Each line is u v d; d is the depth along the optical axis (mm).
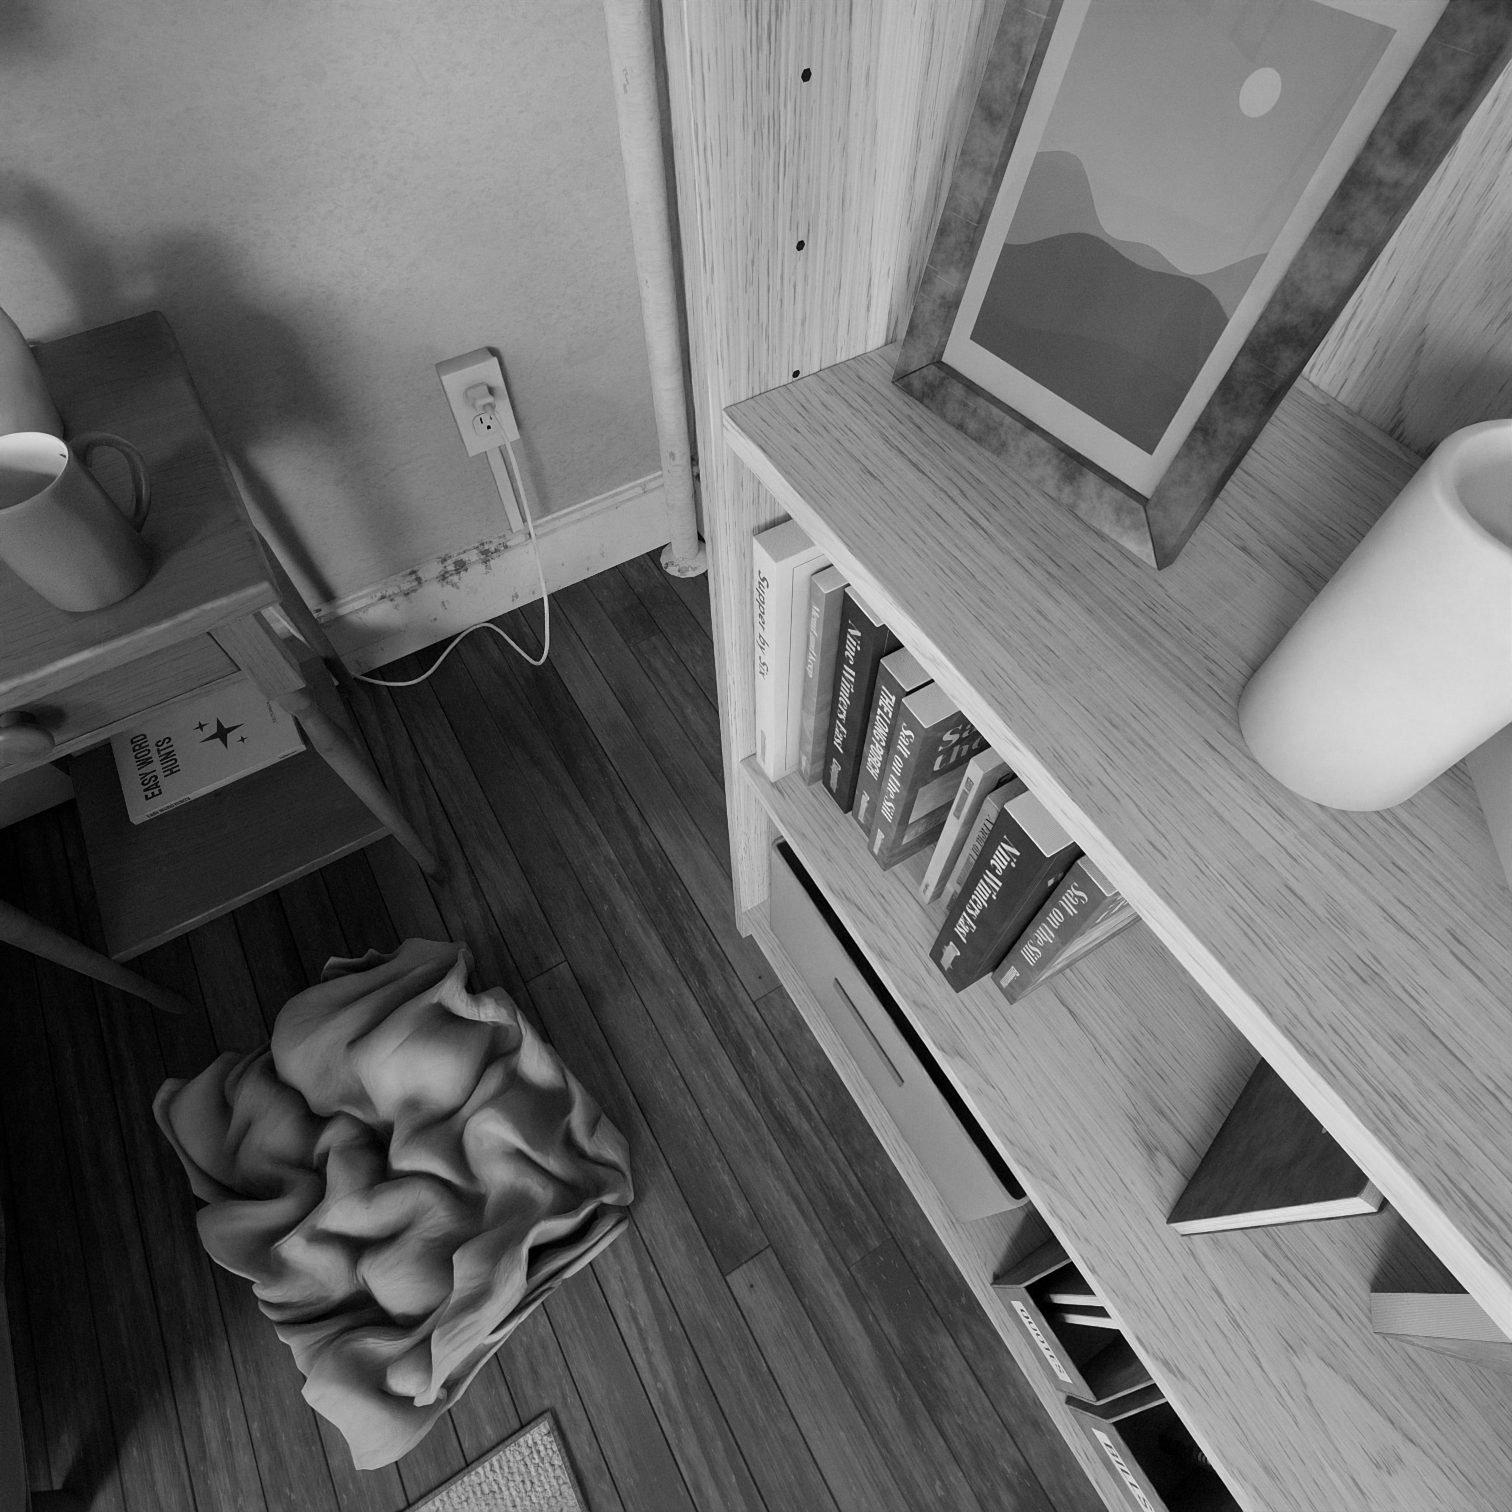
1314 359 435
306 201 847
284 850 995
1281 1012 277
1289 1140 466
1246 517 391
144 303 840
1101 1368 748
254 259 860
